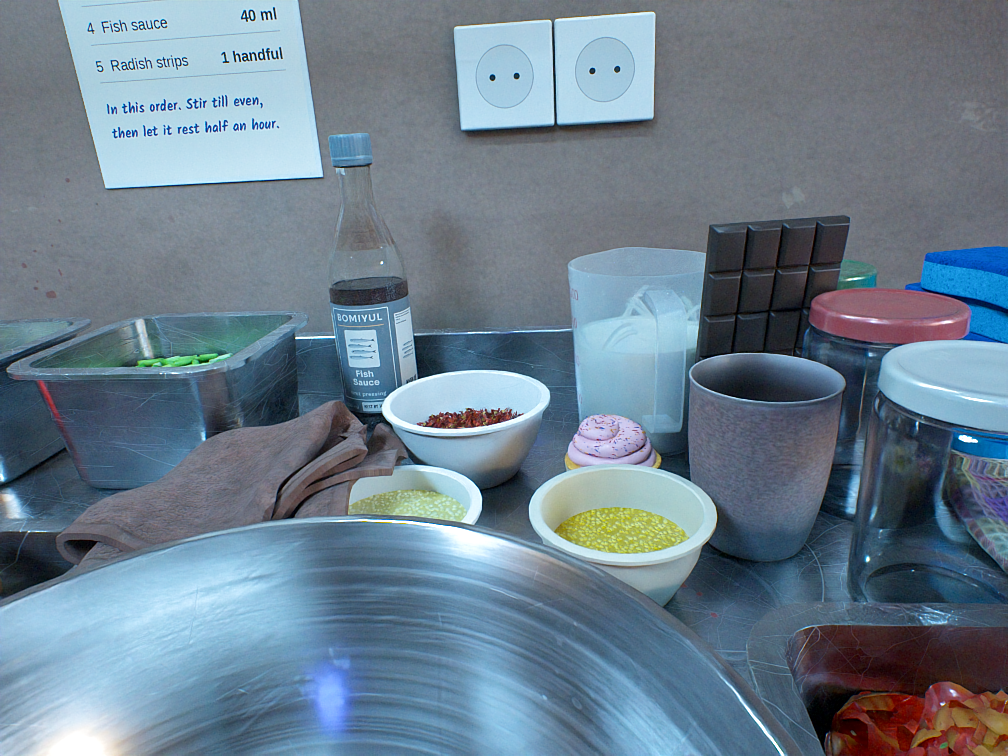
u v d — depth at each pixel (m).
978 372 0.281
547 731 0.216
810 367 0.381
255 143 0.620
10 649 0.207
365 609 0.246
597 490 0.383
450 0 0.567
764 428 0.334
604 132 0.592
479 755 0.227
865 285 0.464
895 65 0.554
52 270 0.685
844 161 0.583
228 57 0.596
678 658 0.178
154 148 0.630
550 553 0.215
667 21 0.557
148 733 0.228
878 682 0.257
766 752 0.147
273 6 0.578
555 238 0.628
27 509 0.475
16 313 0.706
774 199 0.599
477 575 0.231
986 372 0.280
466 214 0.628
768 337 0.441
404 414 0.497
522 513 0.434
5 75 0.621
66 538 0.323
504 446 0.438
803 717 0.215
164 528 0.341
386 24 0.577
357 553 0.243
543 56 0.567
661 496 0.372
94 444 0.476
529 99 0.580
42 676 0.213
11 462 0.511
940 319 0.353
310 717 0.242
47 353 0.490
